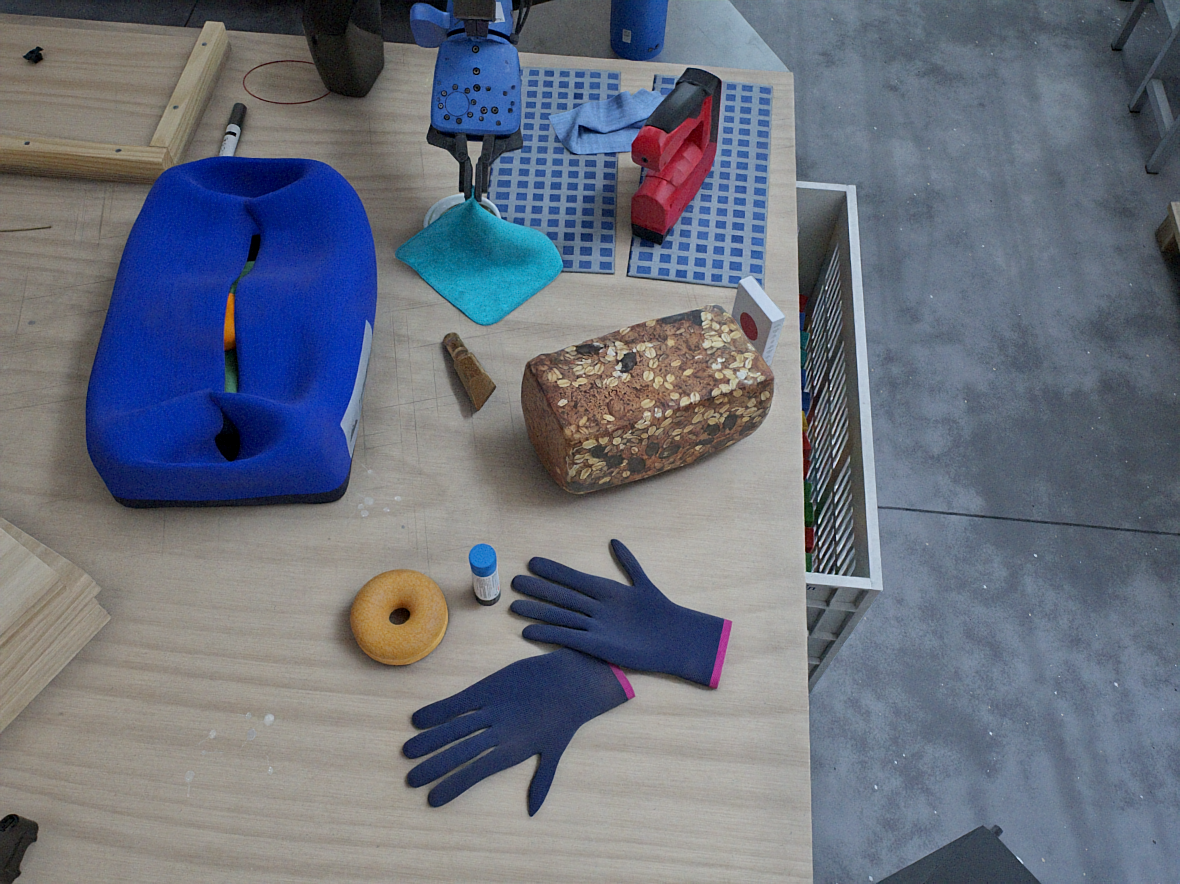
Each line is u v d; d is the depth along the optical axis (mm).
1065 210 2338
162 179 1150
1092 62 2618
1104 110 2520
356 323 1074
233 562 1037
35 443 1111
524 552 1046
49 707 956
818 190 1385
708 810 911
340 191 1158
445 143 1137
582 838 898
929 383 2076
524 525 1062
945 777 1657
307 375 1042
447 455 1107
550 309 1217
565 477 1008
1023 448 1994
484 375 1133
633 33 1674
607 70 1446
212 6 2712
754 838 899
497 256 1227
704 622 987
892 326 2154
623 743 943
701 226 1287
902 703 1722
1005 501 1931
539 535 1056
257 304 1070
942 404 2048
